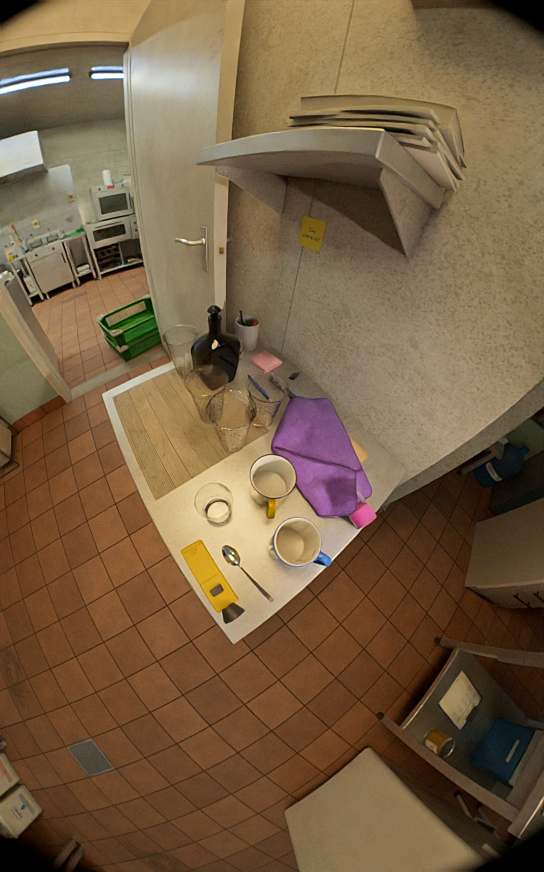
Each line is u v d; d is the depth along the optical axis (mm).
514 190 102
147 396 552
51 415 1273
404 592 932
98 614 713
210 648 730
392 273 335
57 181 1446
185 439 495
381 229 297
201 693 596
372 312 418
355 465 505
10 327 742
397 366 436
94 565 841
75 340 1786
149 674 606
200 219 500
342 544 405
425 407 423
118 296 2374
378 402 528
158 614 781
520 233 133
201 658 696
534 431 1030
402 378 440
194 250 617
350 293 433
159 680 599
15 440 1107
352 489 432
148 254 999
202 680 635
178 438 495
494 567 809
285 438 514
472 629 768
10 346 803
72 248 2442
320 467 478
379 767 285
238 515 418
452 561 1031
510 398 261
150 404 539
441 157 91
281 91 182
